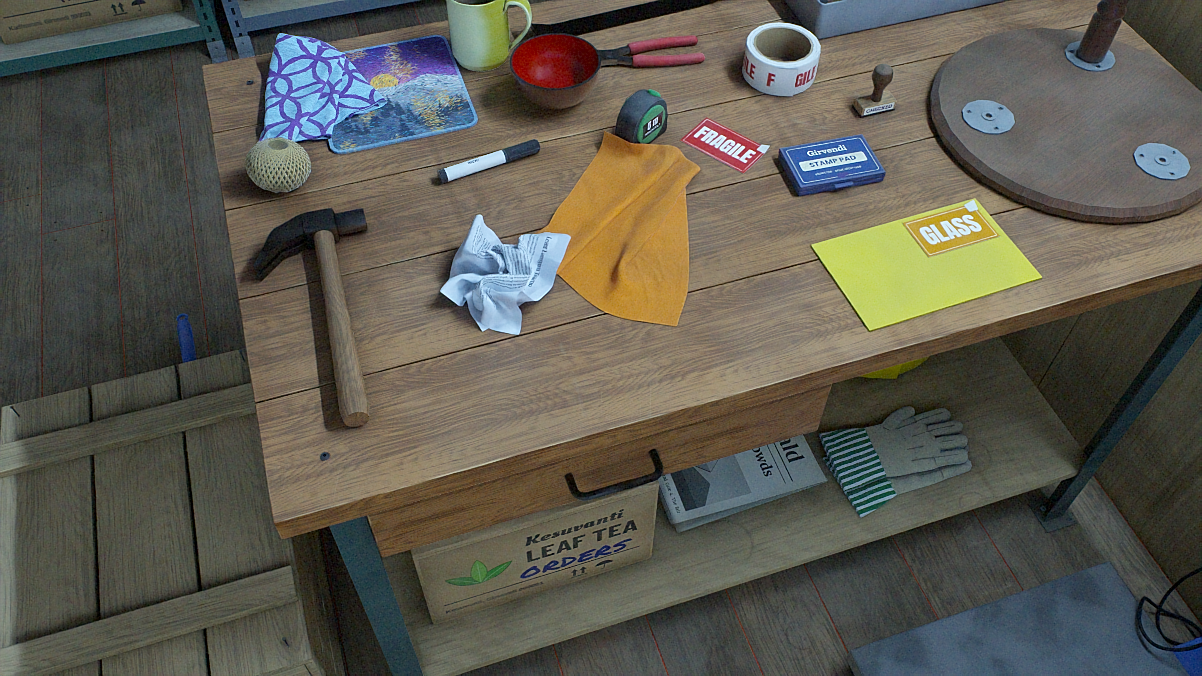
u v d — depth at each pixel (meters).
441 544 1.398
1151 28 1.555
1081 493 1.933
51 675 1.347
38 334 2.142
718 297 1.173
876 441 1.761
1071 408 1.970
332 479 1.021
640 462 1.173
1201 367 1.629
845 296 1.174
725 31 1.485
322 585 1.693
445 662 1.541
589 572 1.612
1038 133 1.320
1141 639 1.677
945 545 1.863
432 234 1.229
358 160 1.308
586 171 1.298
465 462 1.034
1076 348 1.911
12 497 1.509
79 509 1.498
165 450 1.562
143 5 2.633
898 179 1.296
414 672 1.473
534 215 1.251
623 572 1.633
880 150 1.330
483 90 1.397
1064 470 1.758
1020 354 2.084
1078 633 1.682
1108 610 1.707
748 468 1.717
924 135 1.349
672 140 1.338
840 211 1.260
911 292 1.176
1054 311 1.183
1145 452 1.802
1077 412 1.955
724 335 1.138
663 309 1.159
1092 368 1.882
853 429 1.779
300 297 1.166
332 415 1.068
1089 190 1.256
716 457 1.224
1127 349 1.780
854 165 1.287
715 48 1.460
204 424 1.587
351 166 1.301
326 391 1.086
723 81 1.414
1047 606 1.711
